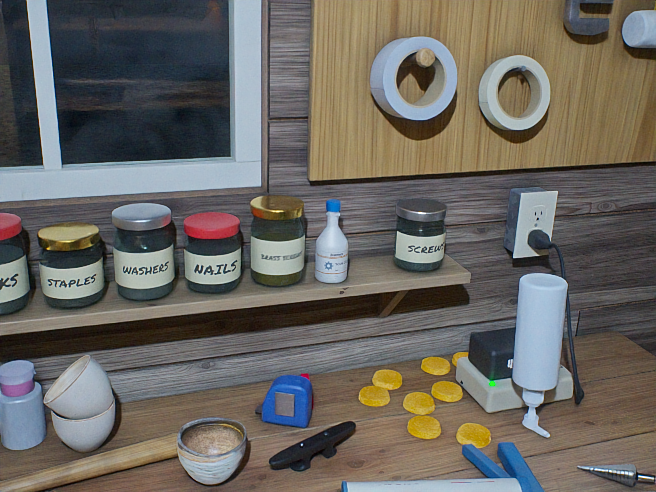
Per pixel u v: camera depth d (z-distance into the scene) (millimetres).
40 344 1060
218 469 915
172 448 991
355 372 1236
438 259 1124
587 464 1020
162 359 1132
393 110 1031
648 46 1153
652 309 1447
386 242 1192
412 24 1060
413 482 896
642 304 1434
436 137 1135
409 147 1125
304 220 1132
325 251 1060
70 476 932
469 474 991
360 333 1236
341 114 1071
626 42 1165
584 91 1195
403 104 1025
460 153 1158
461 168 1168
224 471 921
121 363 1112
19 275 935
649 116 1255
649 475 967
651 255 1393
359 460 1012
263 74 1061
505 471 999
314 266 1139
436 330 1289
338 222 1152
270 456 1013
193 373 1158
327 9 1012
